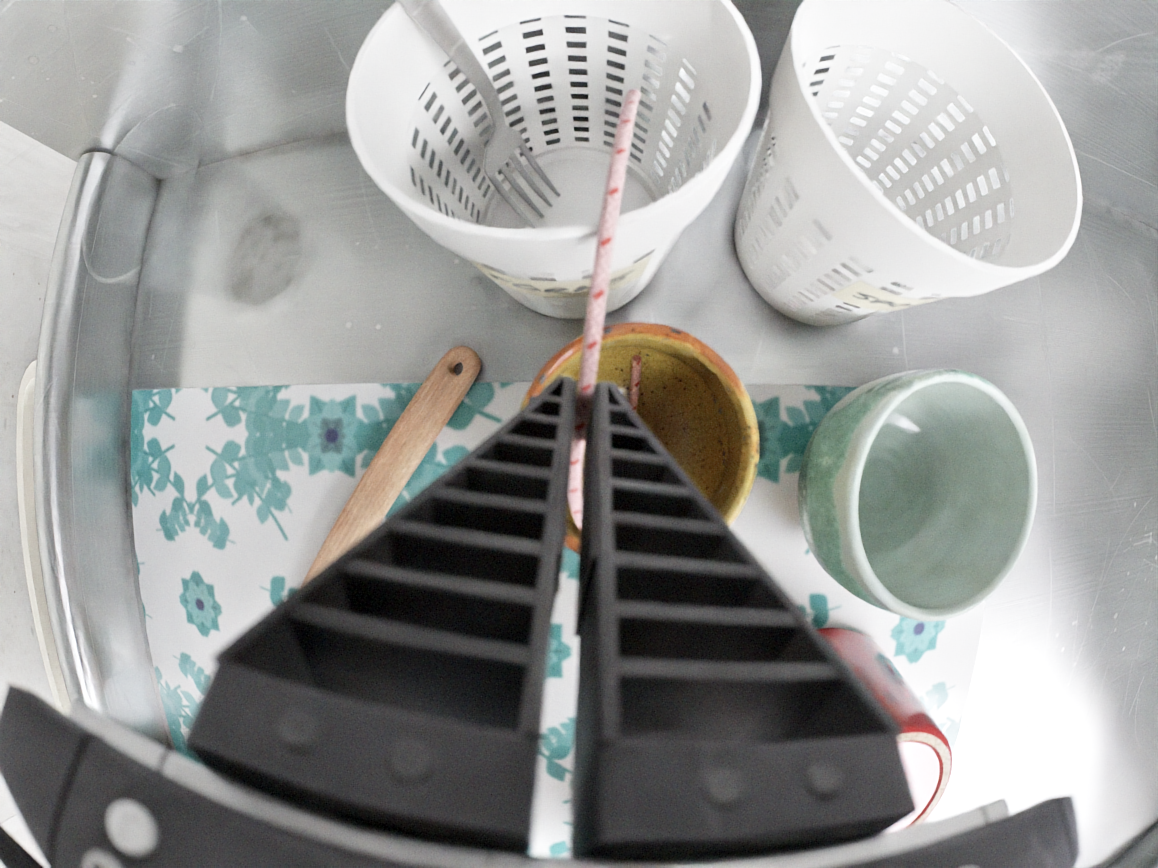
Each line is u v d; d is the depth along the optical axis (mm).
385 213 263
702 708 68
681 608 74
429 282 261
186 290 265
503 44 169
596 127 231
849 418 192
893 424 238
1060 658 244
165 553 259
